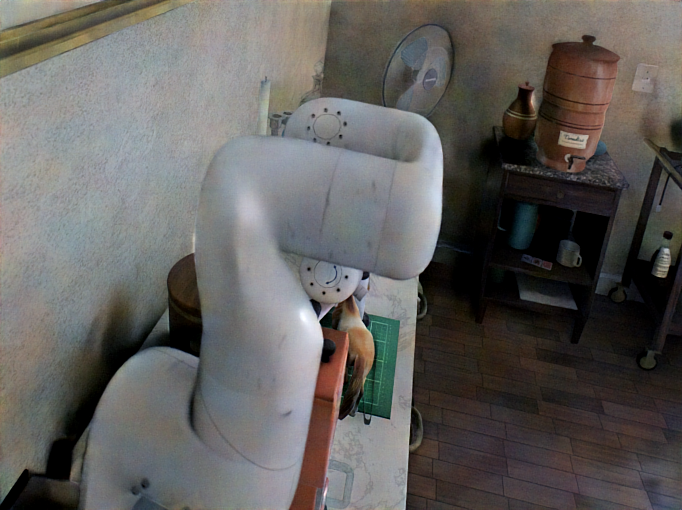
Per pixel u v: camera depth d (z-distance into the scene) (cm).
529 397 220.7
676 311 246.3
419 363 231.0
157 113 103.9
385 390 103.1
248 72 157.0
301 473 70.6
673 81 259.0
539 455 197.5
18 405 75.6
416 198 42.6
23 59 61.3
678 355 251.2
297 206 43.1
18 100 66.4
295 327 40.4
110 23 77.6
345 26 278.7
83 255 86.0
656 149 246.1
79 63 77.3
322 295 74.9
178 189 119.6
